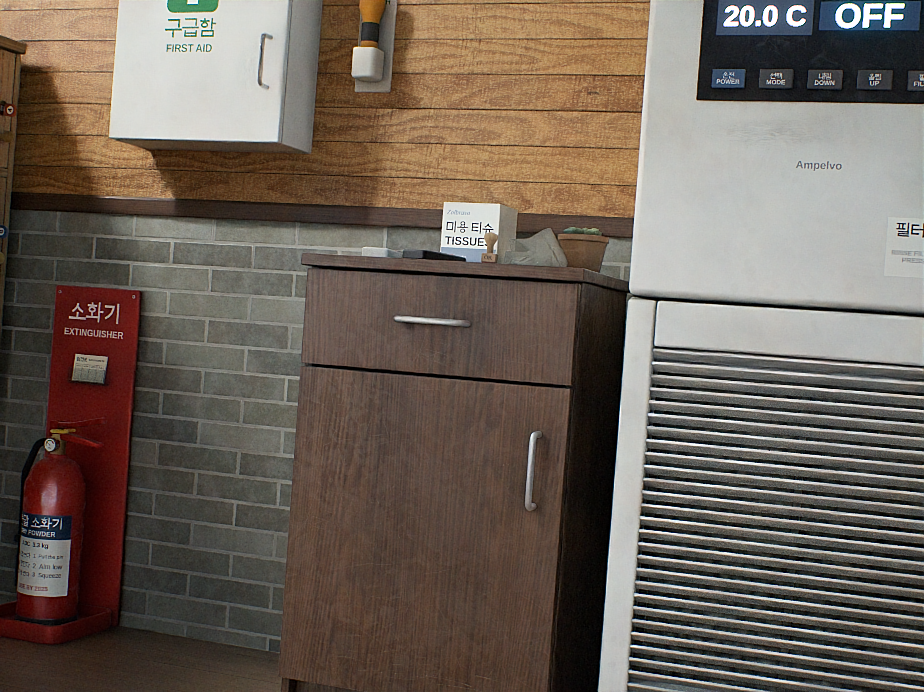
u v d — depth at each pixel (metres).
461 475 2.275
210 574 2.874
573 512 2.287
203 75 2.724
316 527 2.362
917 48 2.040
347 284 2.349
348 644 2.339
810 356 2.090
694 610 2.207
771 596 2.169
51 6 3.029
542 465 2.228
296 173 2.820
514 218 2.582
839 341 2.075
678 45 2.164
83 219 2.991
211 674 2.605
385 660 2.316
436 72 2.719
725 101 2.138
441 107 2.714
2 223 2.986
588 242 2.445
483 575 2.259
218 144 2.763
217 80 2.713
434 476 2.291
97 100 2.984
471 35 2.695
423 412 2.299
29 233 3.040
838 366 2.081
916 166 2.041
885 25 2.055
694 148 2.153
